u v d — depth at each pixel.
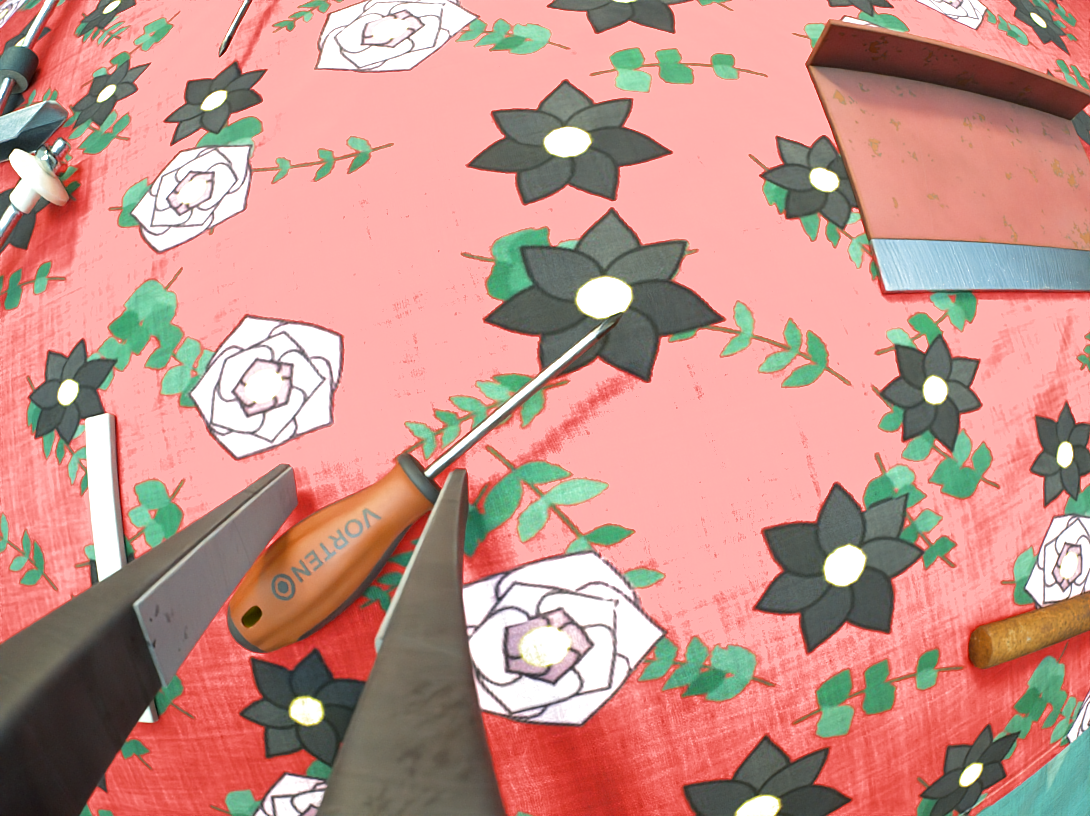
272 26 0.213
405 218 0.195
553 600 0.175
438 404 0.184
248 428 0.184
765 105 0.202
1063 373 0.184
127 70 0.213
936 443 0.181
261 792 0.163
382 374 0.186
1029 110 0.203
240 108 0.205
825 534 0.177
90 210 0.199
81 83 0.214
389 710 0.072
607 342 0.187
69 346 0.190
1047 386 0.184
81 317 0.191
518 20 0.209
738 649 0.171
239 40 0.212
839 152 0.199
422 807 0.056
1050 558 0.172
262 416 0.184
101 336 0.190
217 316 0.190
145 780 0.162
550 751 0.167
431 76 0.205
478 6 0.211
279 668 0.171
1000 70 0.182
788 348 0.186
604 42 0.207
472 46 0.207
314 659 0.172
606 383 0.185
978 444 0.180
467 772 0.062
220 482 0.181
